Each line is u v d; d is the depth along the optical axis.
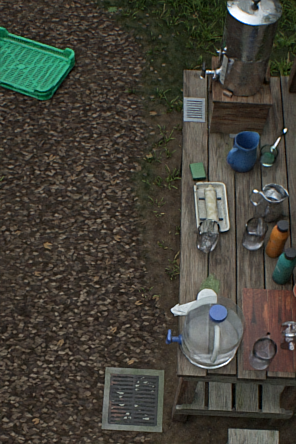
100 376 3.892
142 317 4.006
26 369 3.915
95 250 4.165
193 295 3.165
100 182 4.332
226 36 3.000
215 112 3.335
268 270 3.199
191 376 3.046
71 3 4.896
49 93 4.567
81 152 4.416
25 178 4.358
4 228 4.236
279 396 3.511
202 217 3.302
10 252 4.177
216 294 3.164
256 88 3.229
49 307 4.046
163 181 4.322
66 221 4.240
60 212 4.264
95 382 3.881
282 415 3.517
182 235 3.274
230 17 2.890
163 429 3.777
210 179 3.379
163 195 4.287
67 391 3.867
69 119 4.509
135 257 4.141
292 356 3.047
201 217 3.302
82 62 4.685
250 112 3.312
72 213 4.258
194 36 4.735
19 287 4.095
